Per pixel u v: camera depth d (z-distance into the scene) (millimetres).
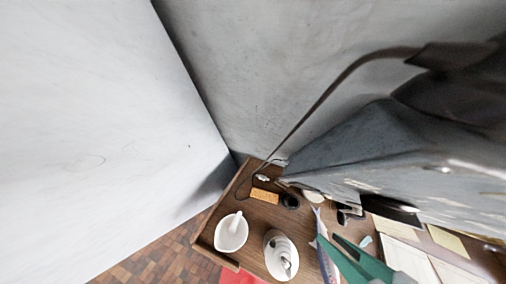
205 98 222
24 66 62
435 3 60
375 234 332
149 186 188
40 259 110
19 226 88
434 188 70
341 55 92
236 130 310
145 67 107
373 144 86
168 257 752
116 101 101
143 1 87
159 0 103
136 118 122
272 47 105
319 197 363
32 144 76
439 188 68
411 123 74
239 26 99
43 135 78
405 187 83
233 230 280
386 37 76
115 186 138
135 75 104
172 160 206
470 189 59
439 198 80
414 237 334
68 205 108
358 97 117
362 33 78
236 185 401
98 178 119
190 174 293
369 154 85
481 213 77
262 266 265
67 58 72
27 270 105
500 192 53
